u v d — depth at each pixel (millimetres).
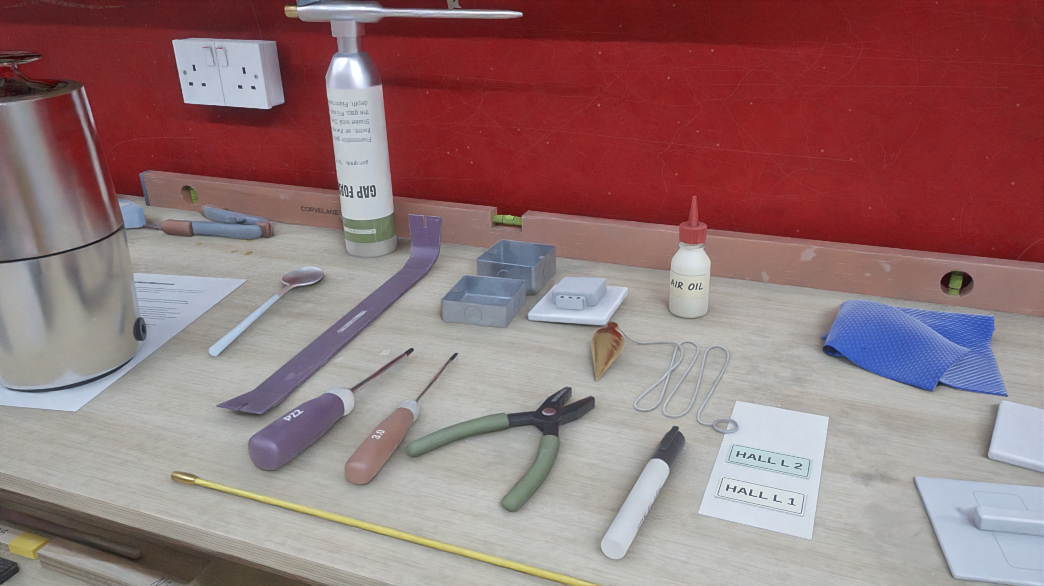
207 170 1276
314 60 1128
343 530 575
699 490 606
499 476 627
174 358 815
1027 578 515
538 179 1069
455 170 1110
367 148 998
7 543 1307
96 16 1243
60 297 723
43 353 735
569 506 592
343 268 1021
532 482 601
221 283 985
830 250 906
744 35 908
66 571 1256
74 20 1261
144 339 814
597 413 704
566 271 995
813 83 901
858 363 763
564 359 793
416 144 1118
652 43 949
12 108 663
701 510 584
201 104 1231
